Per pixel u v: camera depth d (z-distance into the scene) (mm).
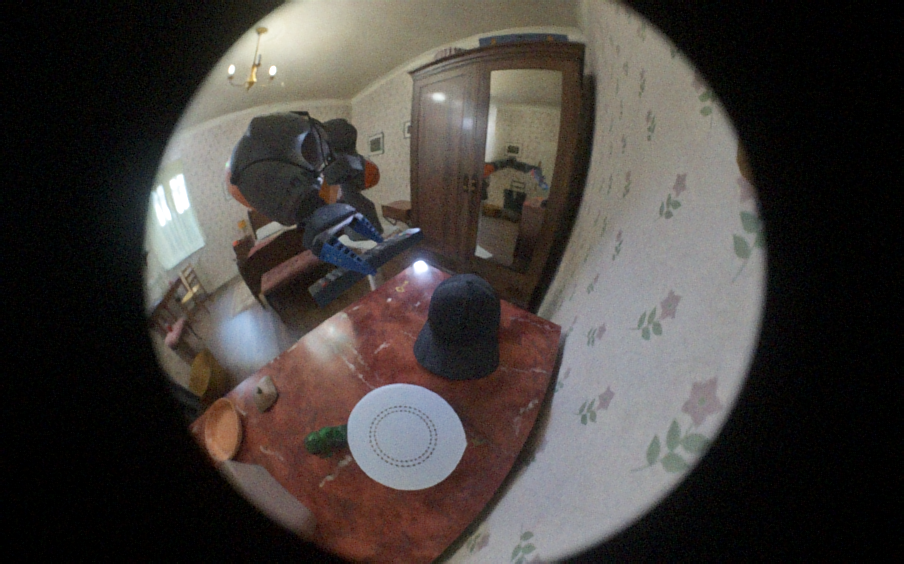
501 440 186
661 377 50
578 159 1094
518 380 288
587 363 207
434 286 531
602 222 392
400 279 548
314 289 160
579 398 165
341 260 170
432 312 369
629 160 206
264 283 929
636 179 181
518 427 204
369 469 92
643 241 154
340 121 332
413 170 1489
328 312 1375
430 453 128
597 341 212
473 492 103
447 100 952
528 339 376
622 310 172
